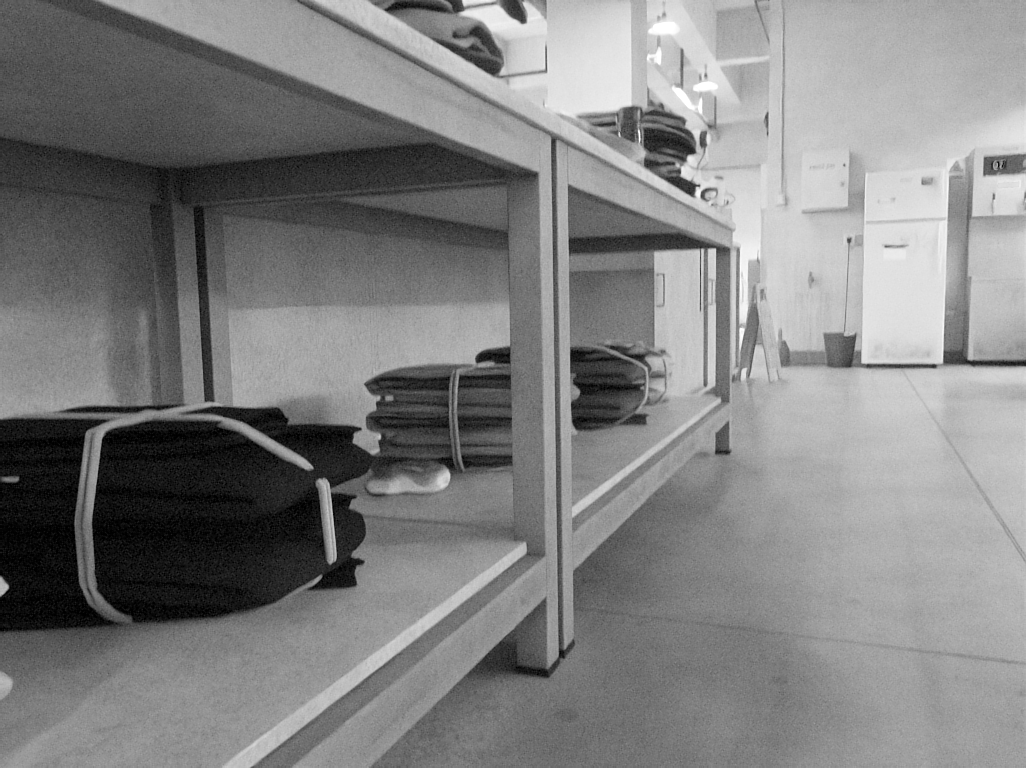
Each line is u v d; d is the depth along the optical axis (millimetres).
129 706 746
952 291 6790
